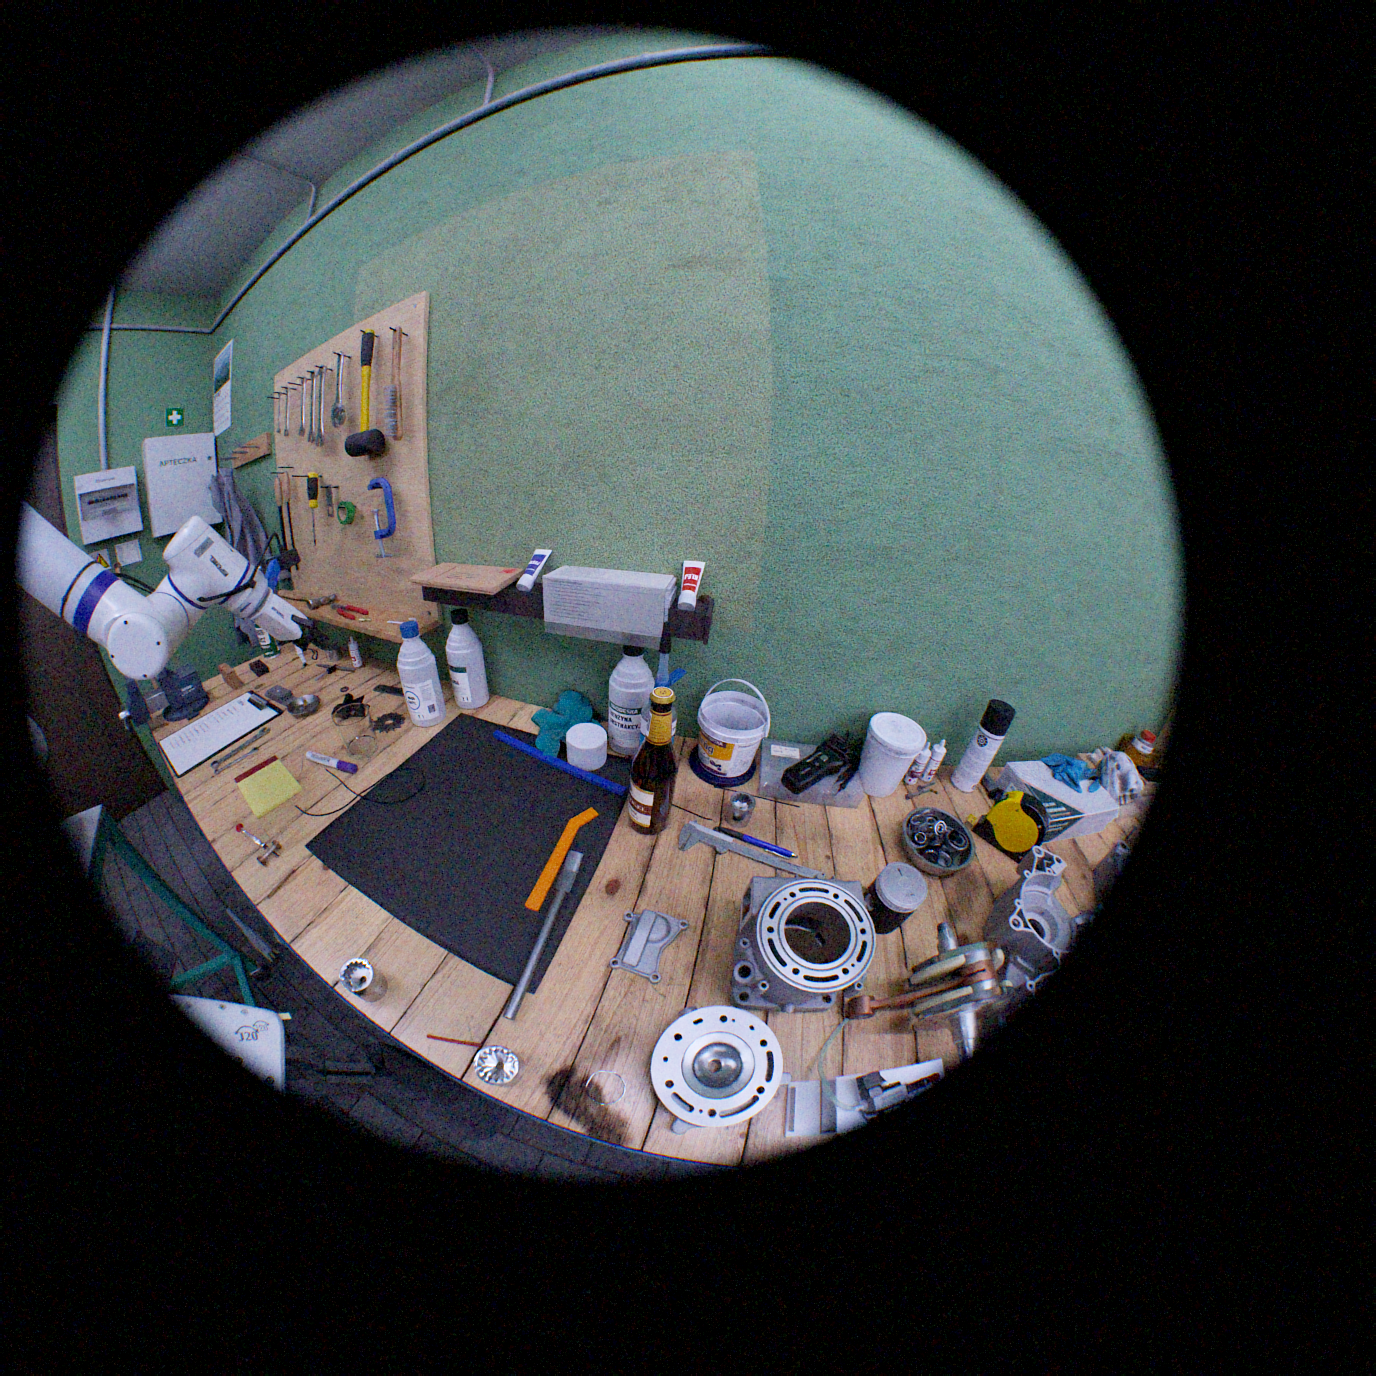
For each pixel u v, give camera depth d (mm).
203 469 1110
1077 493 317
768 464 531
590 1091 168
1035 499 363
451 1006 243
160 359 788
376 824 474
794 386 476
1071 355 243
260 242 713
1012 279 248
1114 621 321
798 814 512
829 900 271
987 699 485
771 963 221
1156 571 243
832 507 515
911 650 527
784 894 288
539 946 318
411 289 620
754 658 637
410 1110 334
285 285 739
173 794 1044
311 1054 104
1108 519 292
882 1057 142
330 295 694
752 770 612
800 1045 187
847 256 363
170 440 915
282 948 673
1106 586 320
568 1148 302
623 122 358
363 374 661
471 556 779
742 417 521
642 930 338
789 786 522
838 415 466
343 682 881
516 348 600
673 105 315
